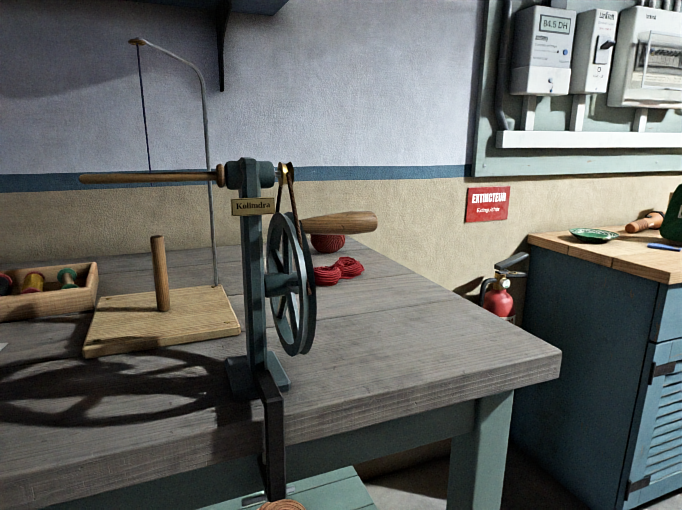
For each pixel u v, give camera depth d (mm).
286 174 420
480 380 506
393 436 534
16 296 616
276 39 983
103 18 859
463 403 565
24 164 868
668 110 1467
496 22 1154
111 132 909
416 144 1174
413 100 1141
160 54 908
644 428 1137
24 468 349
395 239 1220
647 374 1096
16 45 820
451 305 689
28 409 422
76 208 919
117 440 381
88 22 852
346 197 1136
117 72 888
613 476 1206
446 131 1199
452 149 1219
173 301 653
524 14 1139
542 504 1304
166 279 608
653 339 1075
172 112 942
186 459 394
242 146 1011
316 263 906
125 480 378
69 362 509
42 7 821
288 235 416
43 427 397
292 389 459
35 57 835
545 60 1154
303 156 1069
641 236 1363
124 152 927
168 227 994
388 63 1092
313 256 957
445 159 1218
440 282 1312
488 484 608
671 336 1084
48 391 452
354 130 1101
